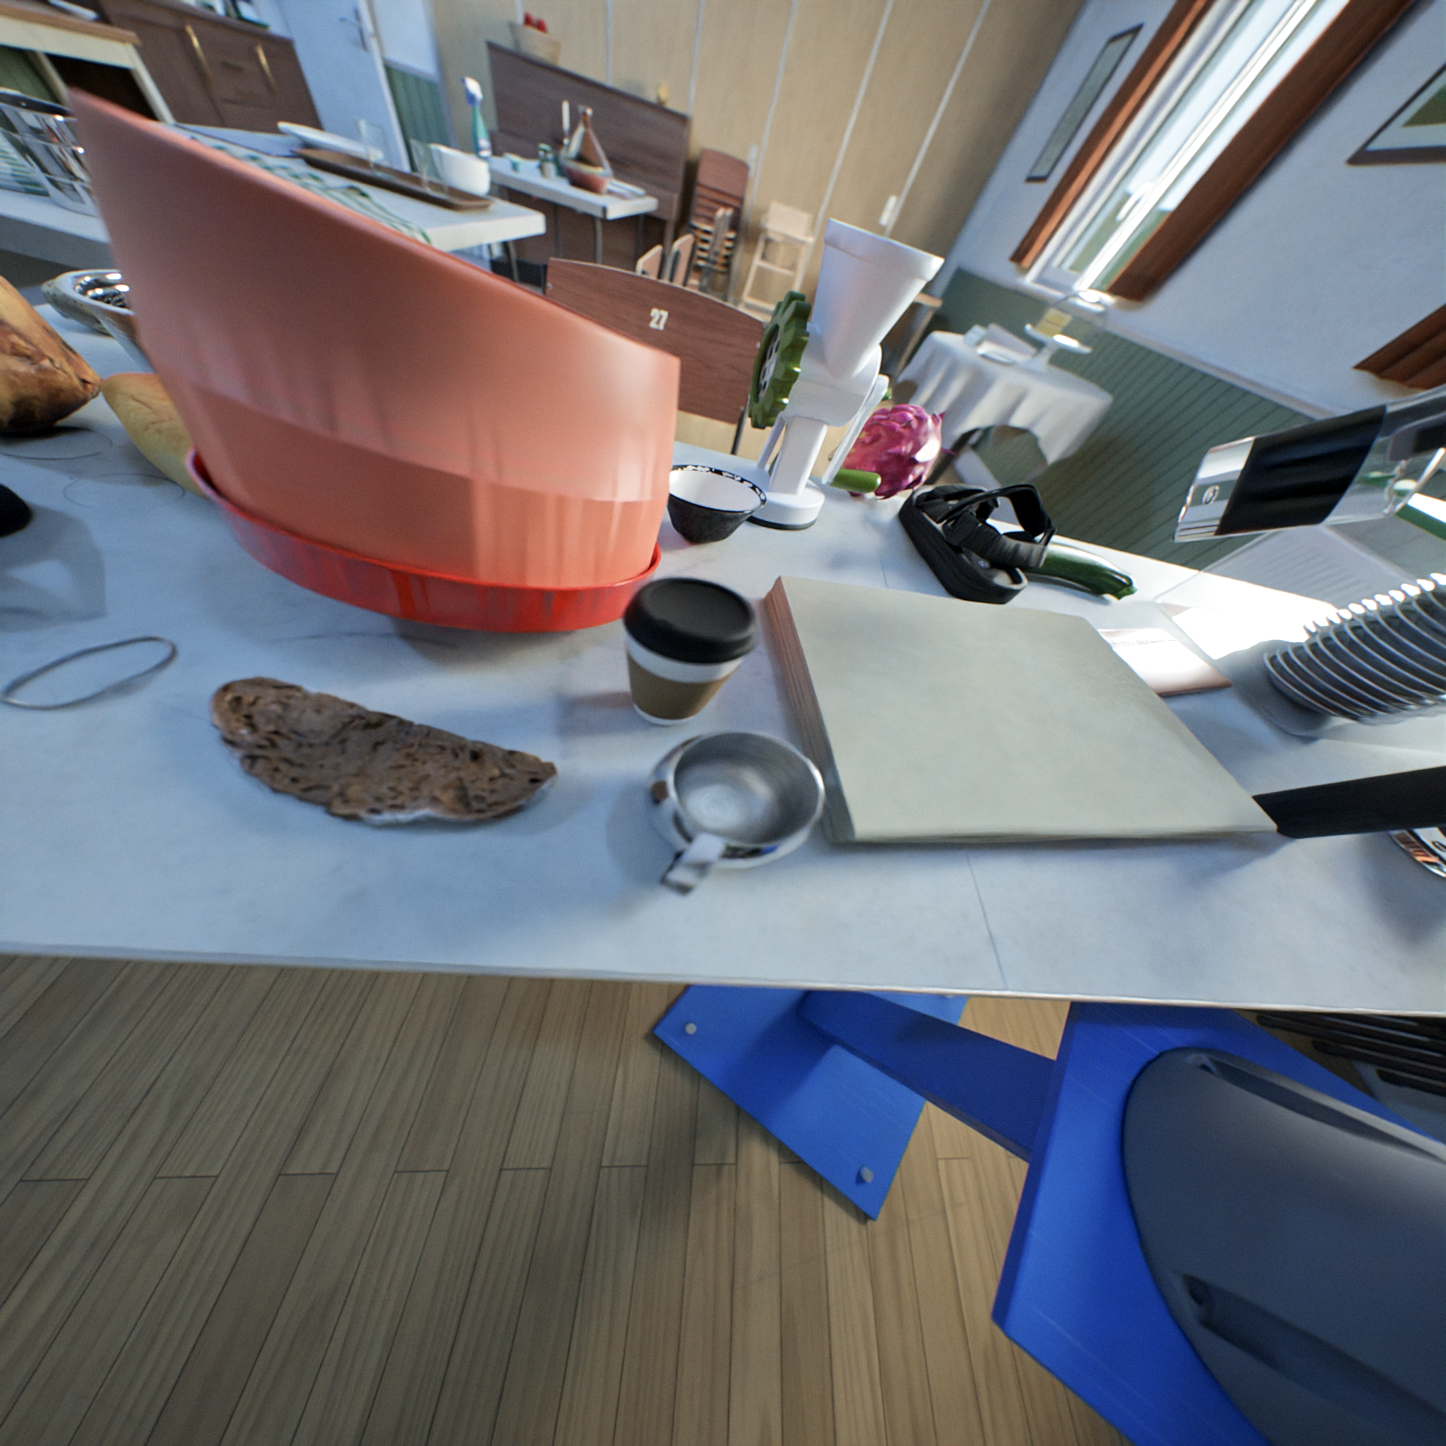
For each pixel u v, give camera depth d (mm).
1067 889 254
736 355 785
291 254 114
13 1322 461
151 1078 582
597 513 196
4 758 179
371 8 2814
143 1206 521
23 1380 444
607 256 3631
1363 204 1298
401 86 3079
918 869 241
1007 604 455
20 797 172
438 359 133
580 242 3565
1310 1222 214
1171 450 1666
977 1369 585
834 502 518
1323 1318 197
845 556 442
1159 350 1797
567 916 189
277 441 147
